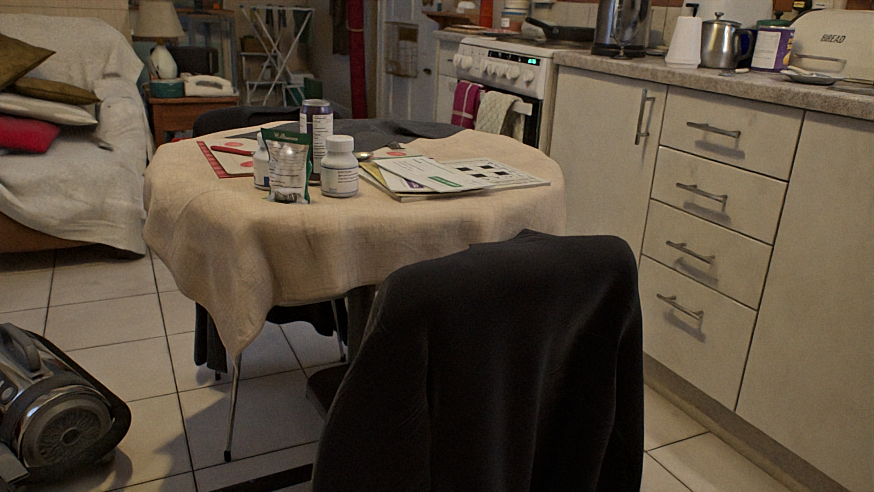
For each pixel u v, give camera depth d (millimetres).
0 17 2812
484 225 1002
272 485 1448
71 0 3104
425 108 4463
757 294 1560
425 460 791
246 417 1770
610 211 1999
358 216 949
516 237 873
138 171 2737
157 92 2934
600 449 918
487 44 2455
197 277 1039
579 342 899
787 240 1473
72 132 2884
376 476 778
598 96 1992
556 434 959
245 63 6665
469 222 996
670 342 1832
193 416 1764
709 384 1722
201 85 3076
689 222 1724
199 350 1837
